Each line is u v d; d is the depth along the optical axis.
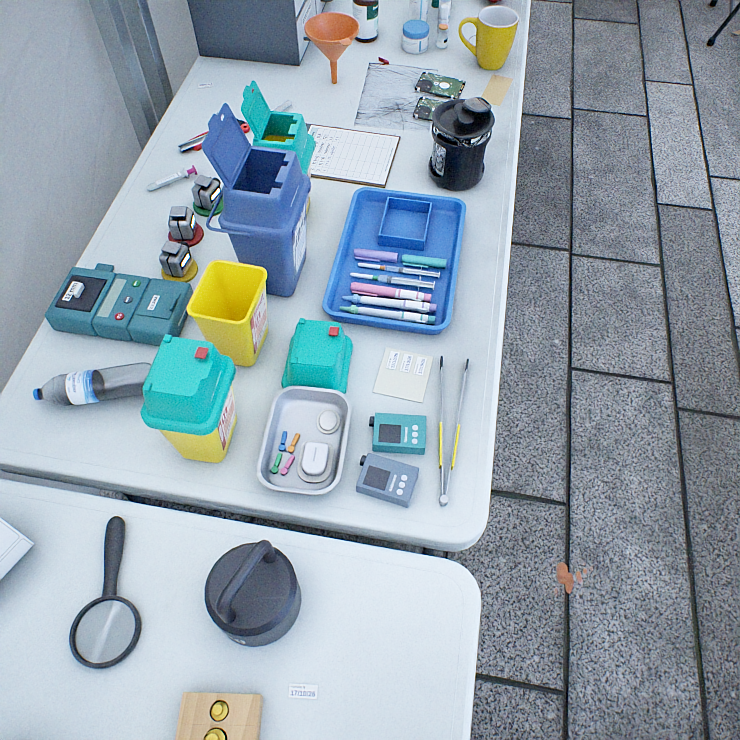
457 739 0.726
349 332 1.044
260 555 0.713
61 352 1.024
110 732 0.731
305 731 0.731
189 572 0.831
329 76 1.442
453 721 0.736
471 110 1.132
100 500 0.885
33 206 1.198
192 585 0.822
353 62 1.472
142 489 0.902
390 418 0.931
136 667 0.768
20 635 0.789
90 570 0.832
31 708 0.744
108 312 1.015
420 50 1.482
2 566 0.784
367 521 0.868
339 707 0.744
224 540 0.854
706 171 2.384
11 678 0.762
